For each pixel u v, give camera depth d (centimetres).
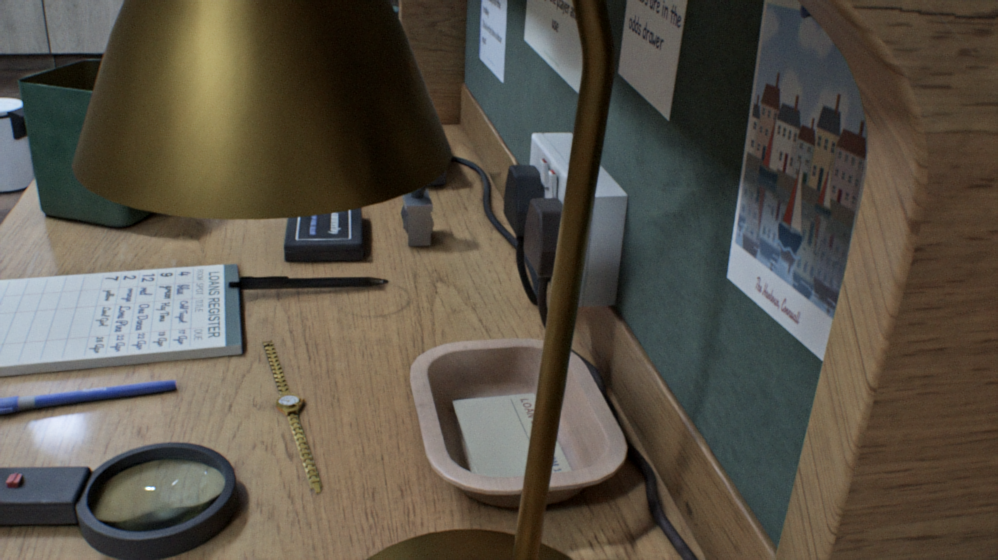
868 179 21.5
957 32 18.2
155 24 28.0
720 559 50.4
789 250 42.3
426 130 31.9
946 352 21.9
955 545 25.2
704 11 50.1
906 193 20.1
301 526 53.3
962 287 21.1
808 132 40.2
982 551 25.6
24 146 296.3
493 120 107.4
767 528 45.7
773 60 42.9
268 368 68.6
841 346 23.0
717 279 50.2
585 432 59.7
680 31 53.3
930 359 21.9
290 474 57.5
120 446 59.1
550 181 68.2
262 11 27.6
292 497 55.5
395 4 133.5
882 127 20.3
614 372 66.9
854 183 37.0
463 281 83.5
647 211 60.1
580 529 54.3
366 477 57.6
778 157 42.9
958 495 24.3
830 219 38.8
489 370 66.3
